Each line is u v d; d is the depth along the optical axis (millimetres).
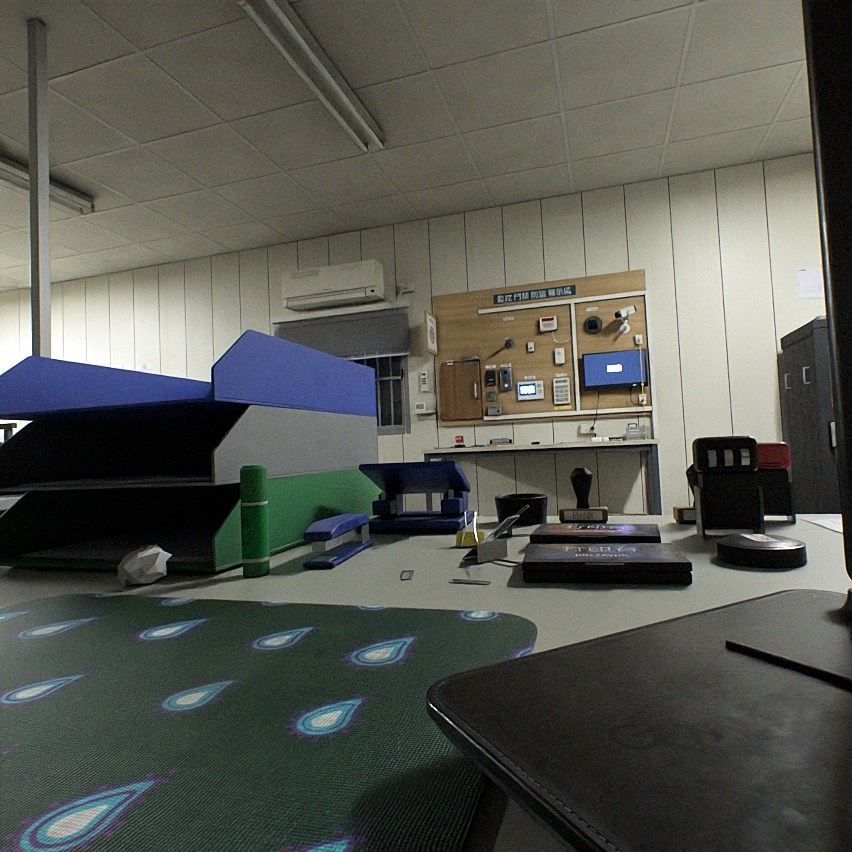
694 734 130
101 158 3448
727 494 493
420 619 294
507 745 129
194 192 3937
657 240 4049
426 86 2900
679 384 3976
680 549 456
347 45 2582
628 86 2975
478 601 330
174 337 5304
